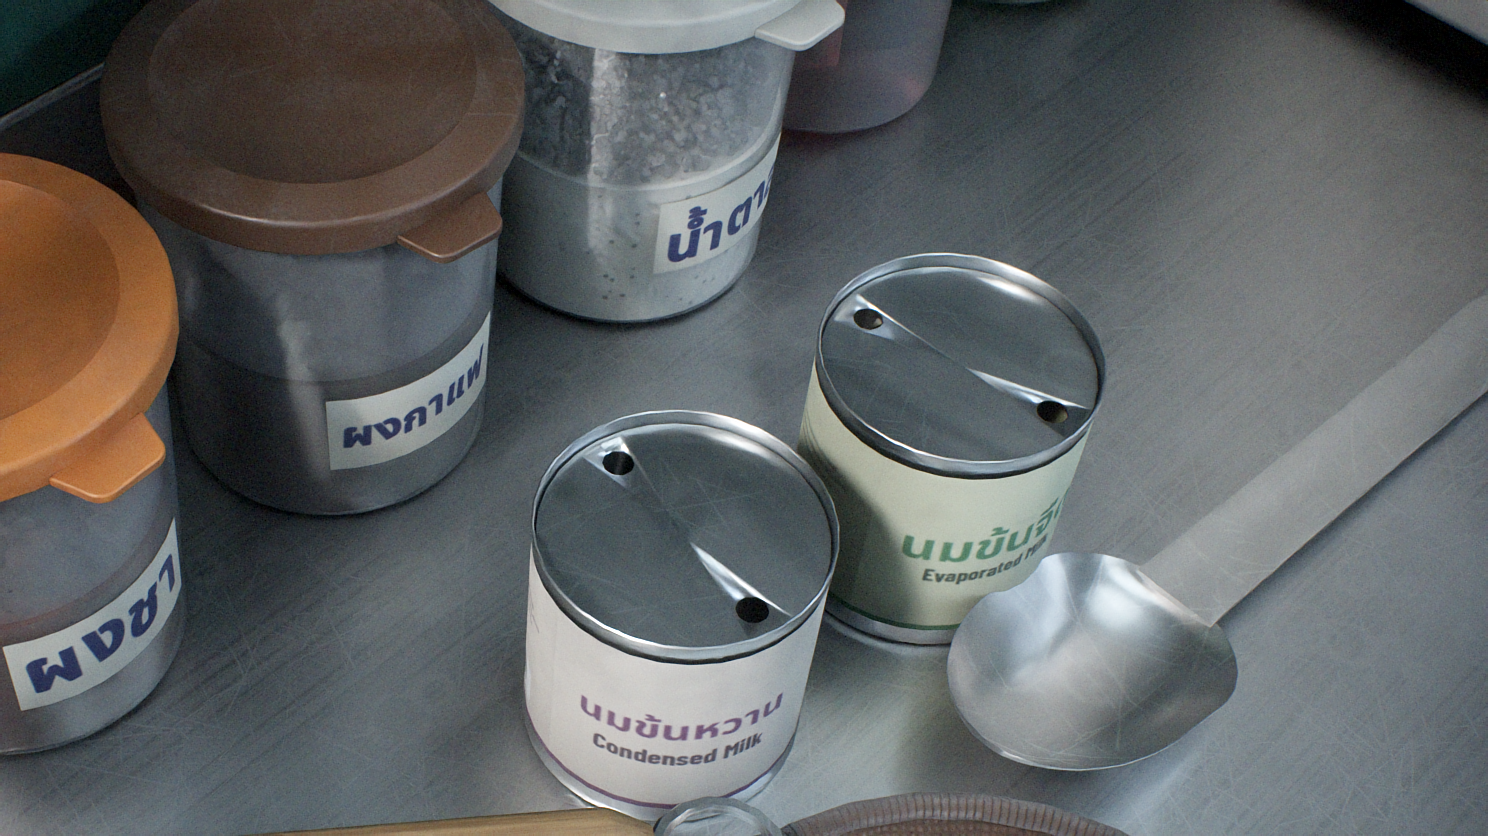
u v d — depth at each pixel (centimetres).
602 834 35.7
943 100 75.3
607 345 67.8
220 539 62.7
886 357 57.4
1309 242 71.5
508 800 57.6
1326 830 57.7
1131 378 67.5
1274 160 73.9
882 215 71.7
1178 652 60.4
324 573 62.0
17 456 47.8
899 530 57.4
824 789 58.0
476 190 54.3
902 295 58.8
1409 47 77.8
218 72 56.0
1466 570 63.2
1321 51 77.5
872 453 55.9
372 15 57.6
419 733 58.8
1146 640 60.7
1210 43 77.6
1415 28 78.5
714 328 68.4
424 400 60.0
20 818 56.8
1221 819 57.8
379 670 60.0
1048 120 74.8
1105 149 74.0
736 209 65.6
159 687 59.5
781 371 67.3
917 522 56.9
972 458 55.3
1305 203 72.6
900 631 60.7
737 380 67.0
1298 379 67.7
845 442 56.6
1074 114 75.1
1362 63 77.2
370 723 58.9
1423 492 65.0
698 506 54.1
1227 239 71.5
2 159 53.6
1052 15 78.4
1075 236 71.3
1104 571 61.6
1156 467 65.3
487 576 62.1
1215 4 79.0
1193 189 72.9
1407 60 77.3
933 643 60.9
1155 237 71.4
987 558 58.1
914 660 60.7
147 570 55.0
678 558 53.1
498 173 55.0
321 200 52.9
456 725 59.0
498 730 58.9
